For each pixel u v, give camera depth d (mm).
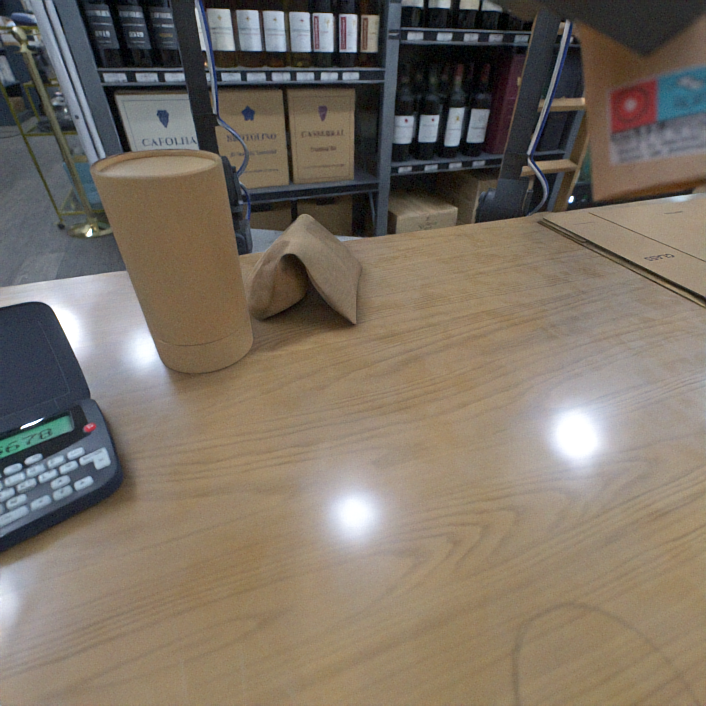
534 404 299
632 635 182
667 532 221
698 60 112
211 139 704
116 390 304
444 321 387
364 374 323
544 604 192
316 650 176
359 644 178
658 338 370
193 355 308
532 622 186
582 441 272
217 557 207
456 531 220
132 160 278
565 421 286
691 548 215
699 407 299
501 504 233
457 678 169
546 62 570
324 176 1690
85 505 224
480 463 256
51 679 167
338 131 1604
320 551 210
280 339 360
